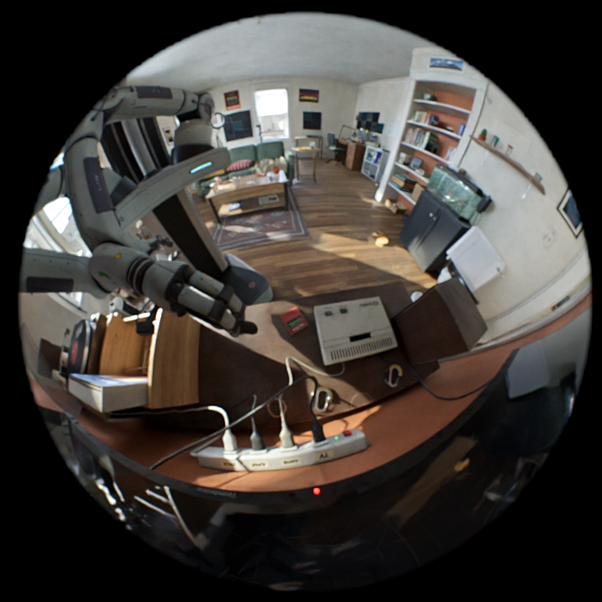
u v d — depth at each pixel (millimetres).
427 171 1280
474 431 53
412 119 836
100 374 192
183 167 267
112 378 185
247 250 1489
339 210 1913
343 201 2071
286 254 1456
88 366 165
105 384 116
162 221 473
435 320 312
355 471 138
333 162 3525
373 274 1360
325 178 2627
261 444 203
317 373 436
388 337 433
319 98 2056
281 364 447
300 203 1989
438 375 430
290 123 2716
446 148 827
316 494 62
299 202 2005
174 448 202
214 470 154
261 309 534
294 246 1513
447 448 58
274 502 55
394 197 2072
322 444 202
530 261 356
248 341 478
